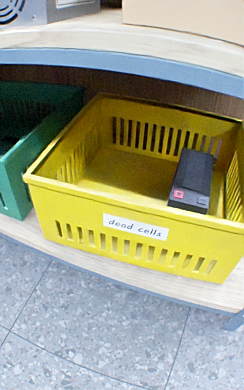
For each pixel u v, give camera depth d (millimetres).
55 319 437
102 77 620
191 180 434
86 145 558
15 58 212
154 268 415
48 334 413
